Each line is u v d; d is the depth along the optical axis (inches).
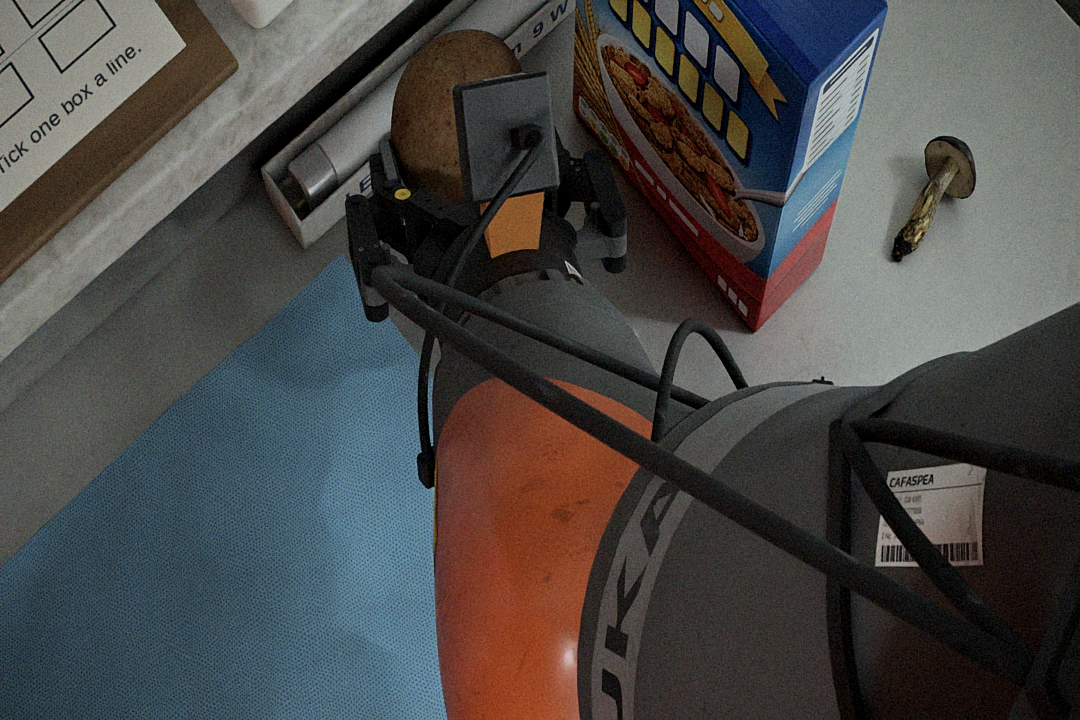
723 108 32.77
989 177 38.54
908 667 14.08
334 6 19.56
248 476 36.14
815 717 14.72
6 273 18.25
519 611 22.40
